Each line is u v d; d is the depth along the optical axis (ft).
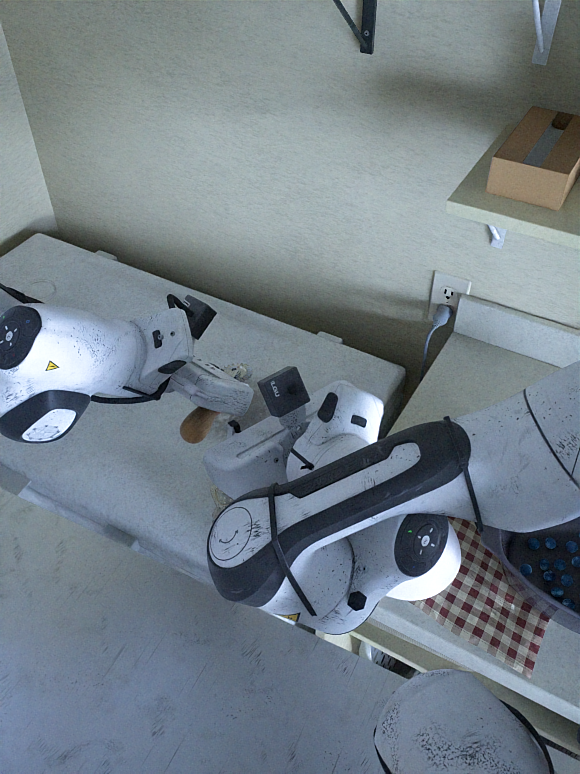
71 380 2.541
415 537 2.078
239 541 2.015
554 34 3.222
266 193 4.617
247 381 4.396
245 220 4.855
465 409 4.002
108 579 3.360
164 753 2.828
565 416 1.792
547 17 3.177
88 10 4.427
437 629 3.096
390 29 3.571
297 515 1.982
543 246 3.882
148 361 2.700
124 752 2.832
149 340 2.720
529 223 2.939
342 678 3.031
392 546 2.054
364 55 3.720
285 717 2.921
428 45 3.527
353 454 2.002
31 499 4.165
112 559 3.435
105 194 5.407
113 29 4.421
